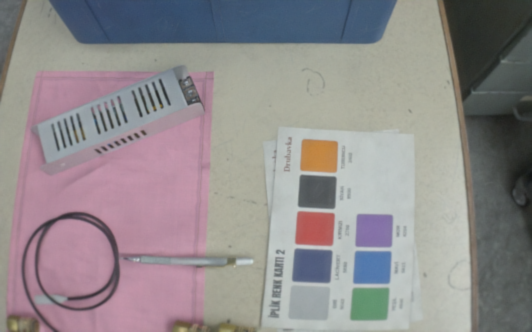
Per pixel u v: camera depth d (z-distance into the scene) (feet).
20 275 1.353
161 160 1.536
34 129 1.489
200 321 1.296
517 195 4.114
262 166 1.522
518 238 4.066
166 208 1.463
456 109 1.583
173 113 1.483
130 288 1.344
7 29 5.389
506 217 4.179
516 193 4.125
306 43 1.717
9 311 1.291
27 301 1.312
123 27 1.612
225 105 1.621
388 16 1.527
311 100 1.619
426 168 1.494
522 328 3.621
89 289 1.340
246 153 1.543
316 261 1.365
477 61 3.625
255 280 1.357
